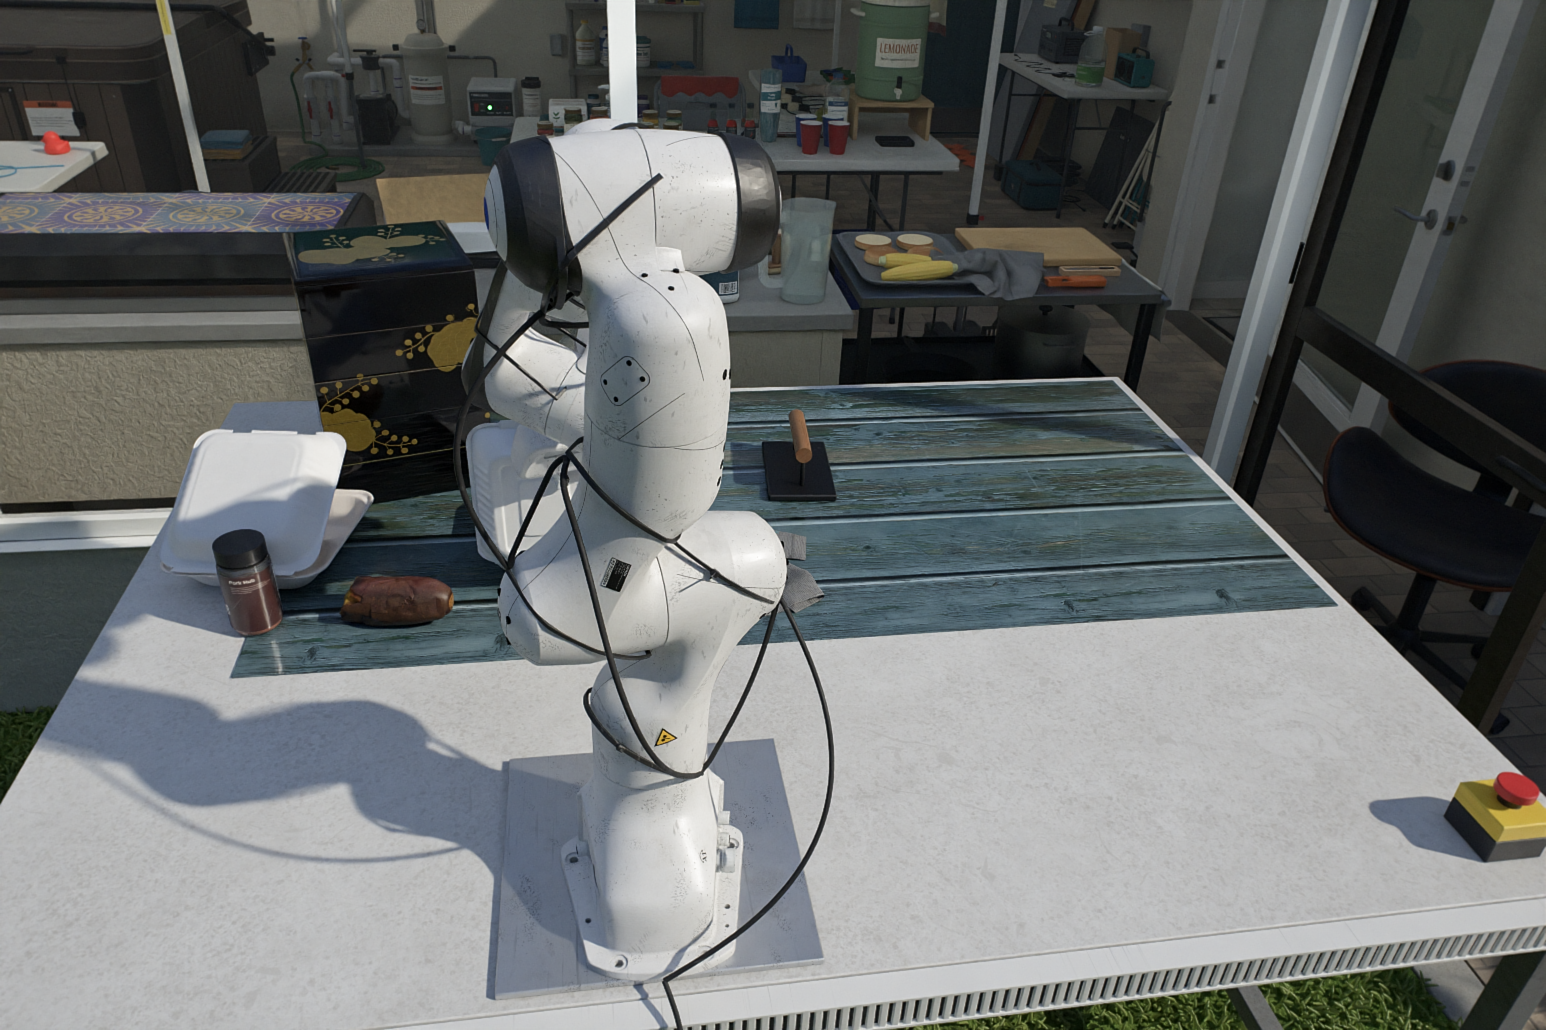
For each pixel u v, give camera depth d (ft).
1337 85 7.553
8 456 8.052
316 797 3.930
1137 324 9.254
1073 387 7.208
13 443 8.007
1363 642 4.966
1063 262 9.505
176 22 17.860
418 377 5.376
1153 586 5.266
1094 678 4.673
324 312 5.043
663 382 2.534
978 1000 3.429
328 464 4.982
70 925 3.438
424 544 5.328
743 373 8.553
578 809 3.629
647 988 3.330
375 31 24.169
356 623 4.780
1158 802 4.071
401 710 4.335
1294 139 7.893
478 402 3.832
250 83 21.505
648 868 3.339
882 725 4.370
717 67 25.572
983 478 6.110
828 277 9.055
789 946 3.444
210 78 19.247
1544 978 4.120
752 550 3.138
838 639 4.833
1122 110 21.935
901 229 15.534
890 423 6.650
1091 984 3.465
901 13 14.827
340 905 3.542
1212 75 15.376
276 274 7.958
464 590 5.018
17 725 8.389
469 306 5.308
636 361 2.512
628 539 2.819
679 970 3.273
